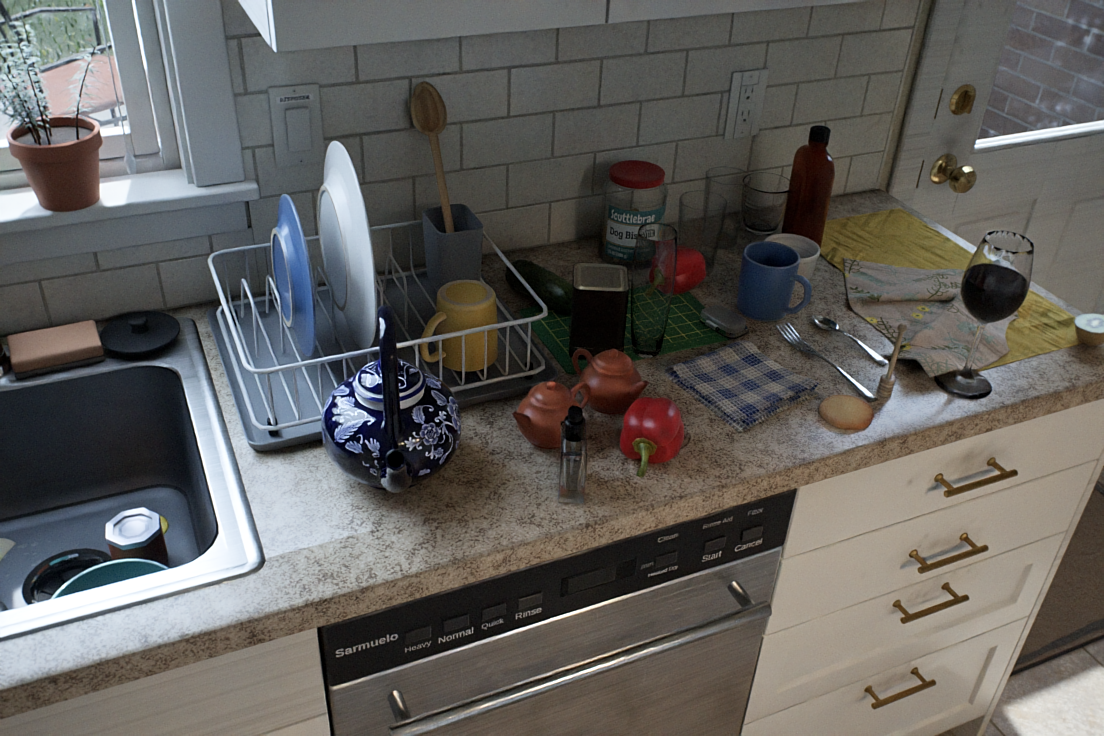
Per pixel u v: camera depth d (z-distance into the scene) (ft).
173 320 4.675
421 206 5.125
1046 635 7.317
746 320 5.010
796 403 4.434
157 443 4.683
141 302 4.787
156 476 4.756
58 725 3.261
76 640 3.220
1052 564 5.583
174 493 4.736
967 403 4.503
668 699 4.671
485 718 4.169
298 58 4.484
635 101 5.319
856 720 5.667
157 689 3.354
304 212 4.883
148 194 4.504
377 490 3.865
